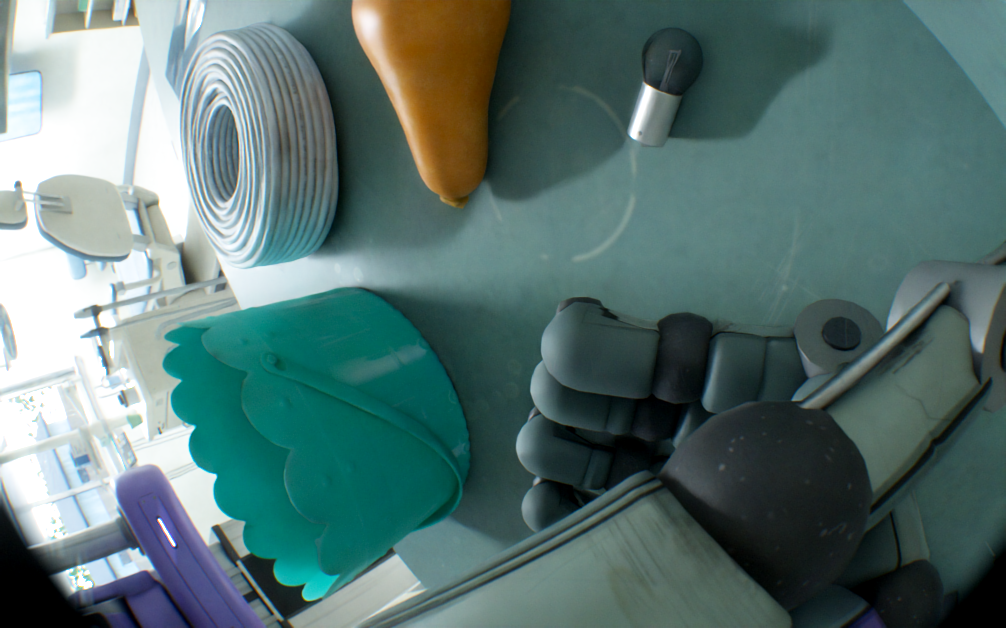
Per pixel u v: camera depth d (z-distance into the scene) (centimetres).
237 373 35.0
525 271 26.3
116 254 184.9
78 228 169.5
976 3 7.9
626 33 21.2
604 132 22.6
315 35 33.5
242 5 39.7
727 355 7.1
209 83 33.7
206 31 44.9
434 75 21.4
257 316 26.9
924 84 14.5
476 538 32.8
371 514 23.6
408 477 26.2
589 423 8.9
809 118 17.5
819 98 17.2
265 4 37.2
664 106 19.3
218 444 33.3
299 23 34.5
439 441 28.0
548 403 9.0
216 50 31.4
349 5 31.0
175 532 46.2
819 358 6.5
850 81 16.3
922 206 15.3
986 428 13.8
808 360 6.5
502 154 26.0
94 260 175.1
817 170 17.7
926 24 13.6
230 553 64.7
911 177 15.4
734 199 19.8
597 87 22.5
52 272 320.3
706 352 7.3
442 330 30.5
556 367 8.0
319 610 65.8
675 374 7.3
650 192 21.9
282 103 29.4
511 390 28.2
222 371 33.9
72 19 215.3
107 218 189.3
